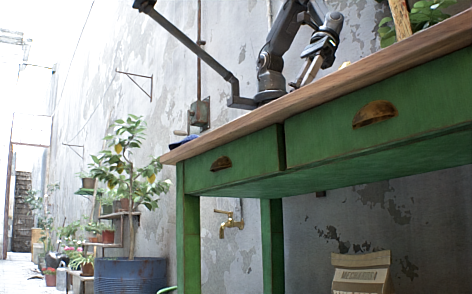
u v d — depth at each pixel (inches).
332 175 37.49
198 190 48.33
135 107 134.88
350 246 50.17
